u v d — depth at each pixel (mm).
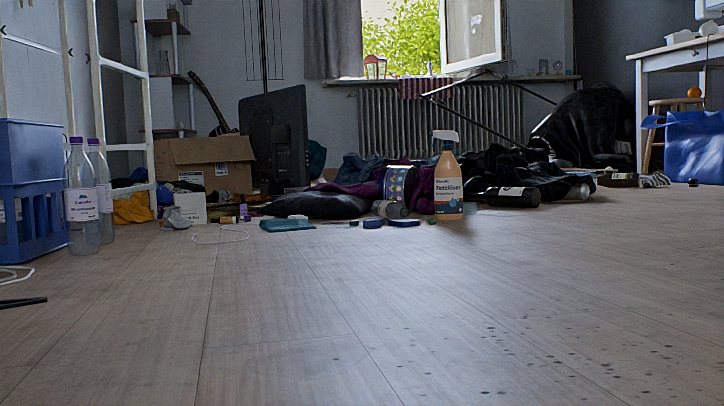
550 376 674
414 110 5598
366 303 1025
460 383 665
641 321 861
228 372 729
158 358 790
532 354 746
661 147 4735
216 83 5437
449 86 5207
